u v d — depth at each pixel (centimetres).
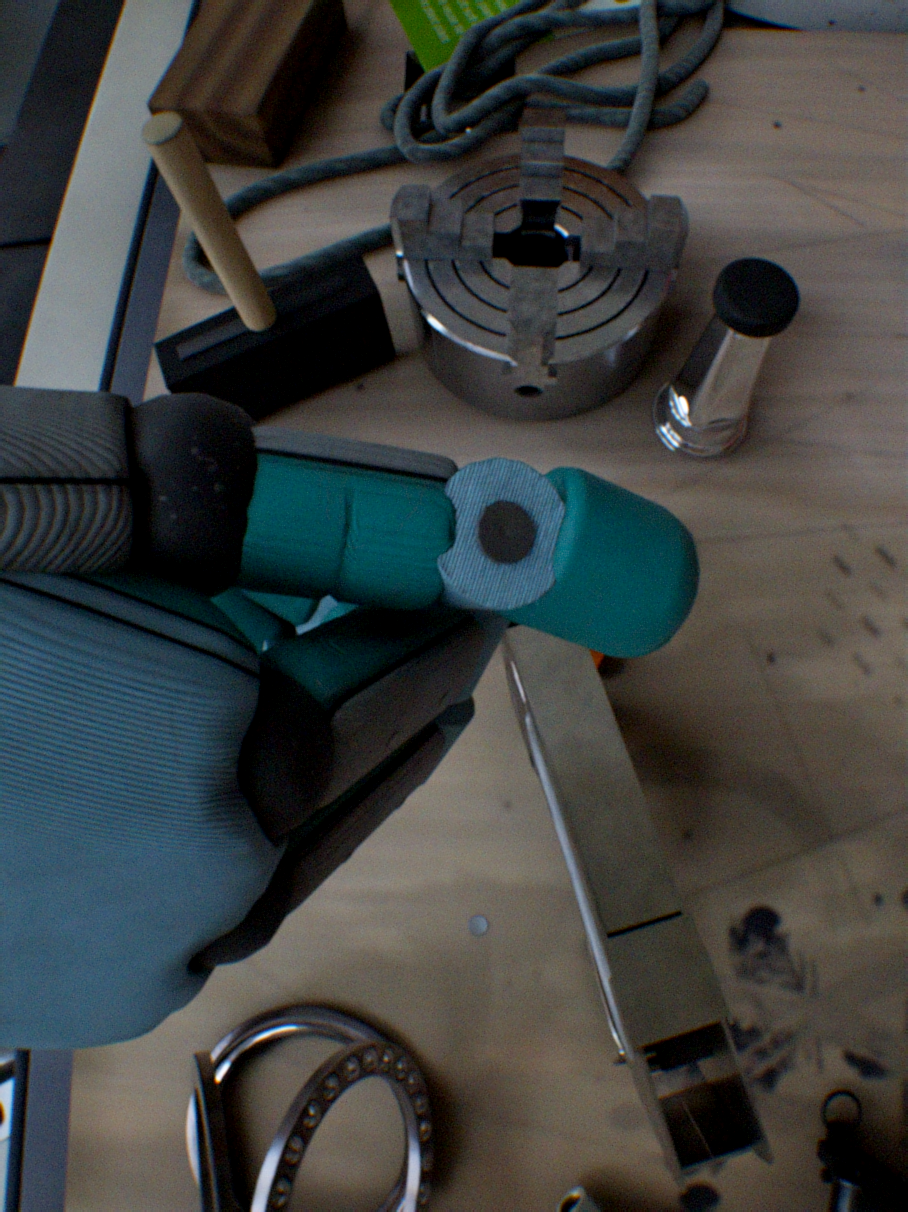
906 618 31.9
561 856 30.1
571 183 33.3
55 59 56.1
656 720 31.5
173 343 30.9
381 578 7.9
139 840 5.8
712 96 41.5
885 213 38.3
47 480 6.1
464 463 35.4
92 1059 28.8
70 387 43.1
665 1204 26.0
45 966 6.5
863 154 39.6
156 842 5.9
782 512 33.7
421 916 29.8
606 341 30.6
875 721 30.7
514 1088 27.6
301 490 7.4
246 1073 28.3
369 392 36.8
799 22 44.2
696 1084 27.2
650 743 31.2
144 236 42.7
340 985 29.2
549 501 8.4
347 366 34.7
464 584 8.0
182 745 6.0
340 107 43.0
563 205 32.9
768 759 30.6
